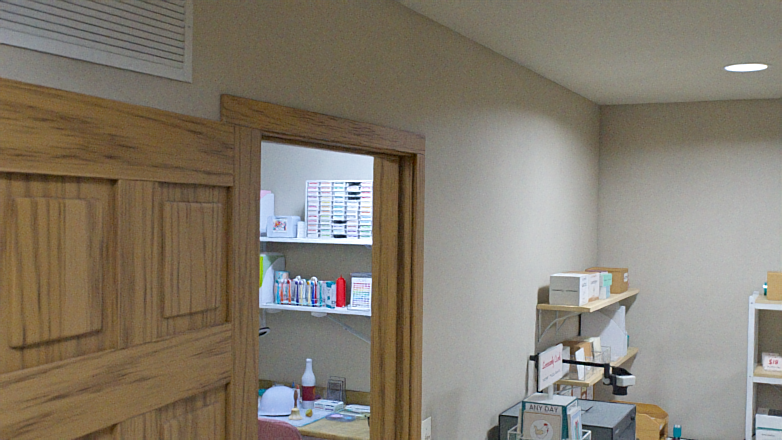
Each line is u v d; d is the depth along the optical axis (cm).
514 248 327.0
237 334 161.9
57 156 114.1
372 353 250.6
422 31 248.9
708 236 424.4
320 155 523.2
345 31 209.0
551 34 273.4
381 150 227.2
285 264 534.7
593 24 257.9
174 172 140.8
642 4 232.2
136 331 131.6
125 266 128.7
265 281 512.9
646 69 335.8
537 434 255.8
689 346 428.5
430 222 256.4
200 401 151.7
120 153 127.1
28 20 124.9
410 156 244.4
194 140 146.5
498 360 313.0
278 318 537.2
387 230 247.7
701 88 382.9
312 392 497.4
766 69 330.4
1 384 105.1
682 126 429.7
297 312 530.9
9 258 107.4
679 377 430.7
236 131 160.2
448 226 268.8
